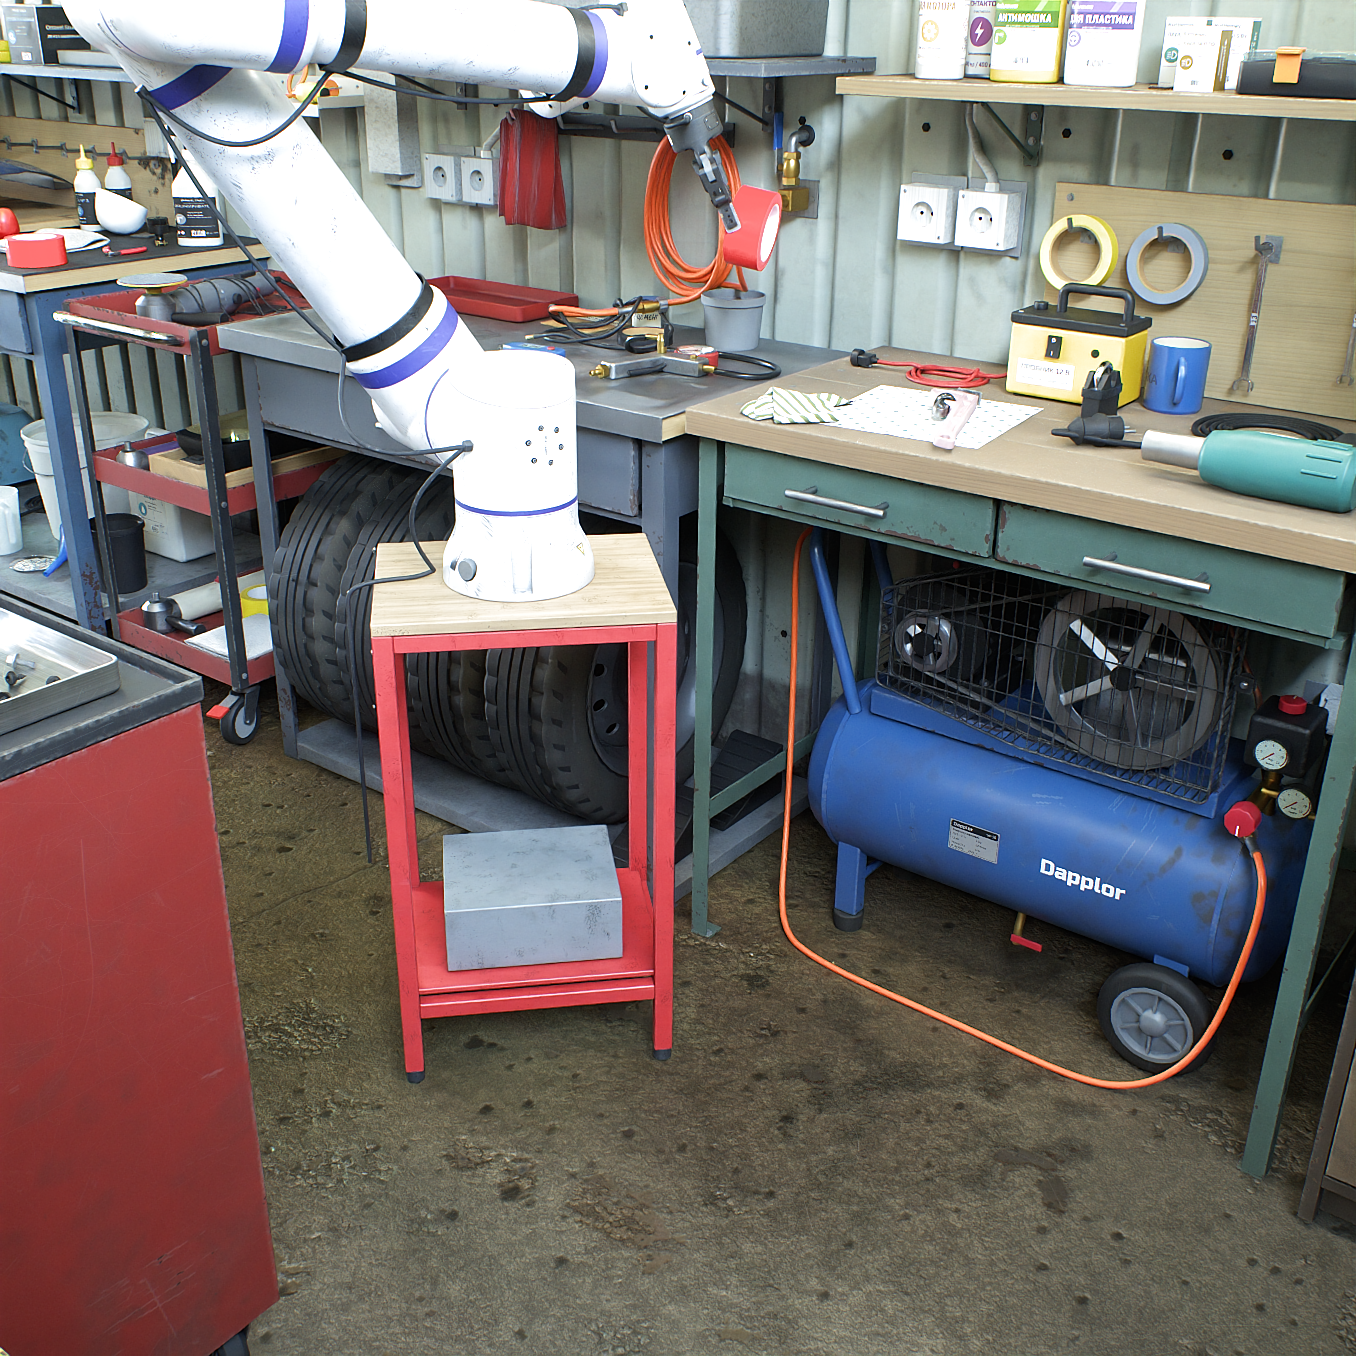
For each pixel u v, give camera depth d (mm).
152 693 1289
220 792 2872
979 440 1939
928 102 2300
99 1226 1359
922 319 2425
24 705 1218
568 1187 1929
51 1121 1285
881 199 2401
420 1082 2112
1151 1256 1835
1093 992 2325
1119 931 2131
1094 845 2111
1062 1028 2242
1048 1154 1996
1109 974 2368
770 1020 2251
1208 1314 1754
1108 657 2015
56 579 3398
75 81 3558
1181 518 1702
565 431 1863
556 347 2525
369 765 2903
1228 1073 2152
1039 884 2175
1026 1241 1855
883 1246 1845
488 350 2497
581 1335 1716
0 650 1359
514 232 2890
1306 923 1801
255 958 2379
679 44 1822
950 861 2264
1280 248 2042
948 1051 2189
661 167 2570
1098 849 2108
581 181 2751
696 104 2023
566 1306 1753
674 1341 1710
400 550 2067
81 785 1222
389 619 1838
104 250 3117
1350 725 1691
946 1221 1884
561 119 2585
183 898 1339
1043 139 2212
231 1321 1533
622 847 2587
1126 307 2063
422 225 3030
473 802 2775
